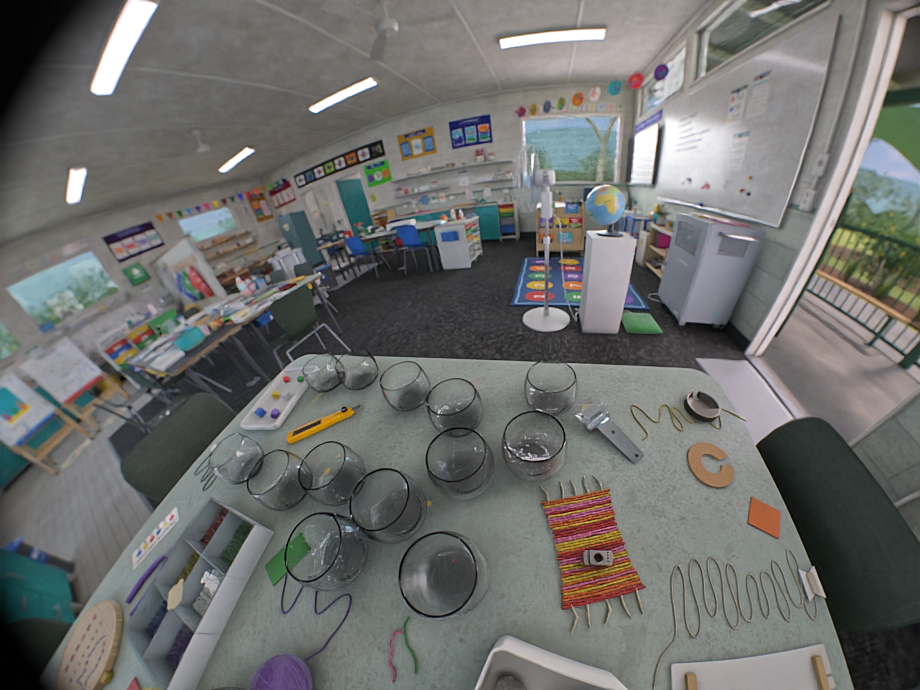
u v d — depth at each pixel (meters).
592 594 0.209
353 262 3.970
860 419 0.844
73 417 1.353
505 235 4.725
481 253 3.856
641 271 2.805
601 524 0.268
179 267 2.432
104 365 1.958
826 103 0.509
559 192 4.150
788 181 0.874
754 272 1.299
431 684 0.151
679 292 1.622
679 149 1.968
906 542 0.103
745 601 0.166
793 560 0.178
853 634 0.281
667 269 1.794
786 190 0.905
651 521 0.262
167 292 2.899
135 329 1.639
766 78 0.752
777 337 1.546
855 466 0.188
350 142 3.844
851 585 0.139
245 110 1.647
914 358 0.926
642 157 2.851
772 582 0.170
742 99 0.992
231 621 0.165
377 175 4.331
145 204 2.191
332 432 0.422
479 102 3.254
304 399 0.504
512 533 0.276
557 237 3.339
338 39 1.202
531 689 0.145
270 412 0.471
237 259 4.332
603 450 0.354
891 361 1.111
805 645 0.111
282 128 2.475
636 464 0.327
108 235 1.748
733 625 0.153
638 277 2.642
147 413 1.500
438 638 0.186
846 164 0.554
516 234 4.483
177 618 0.127
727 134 1.249
